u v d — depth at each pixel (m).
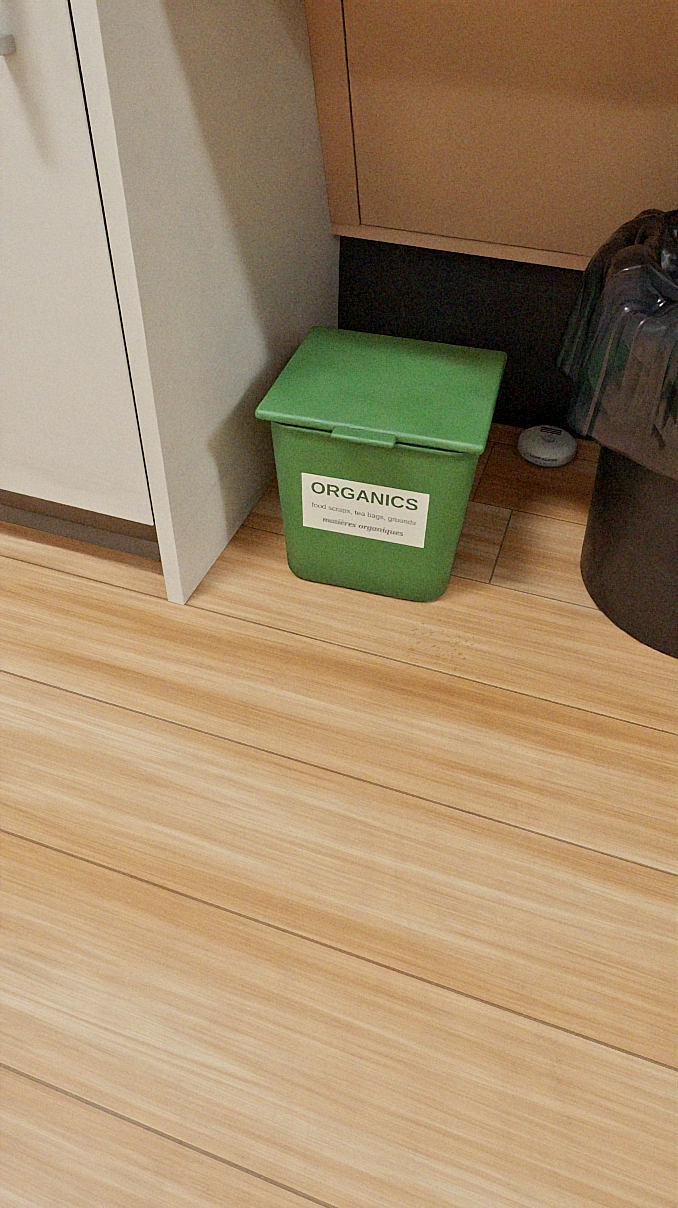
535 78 0.804
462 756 0.748
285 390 0.794
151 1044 0.563
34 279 0.674
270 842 0.679
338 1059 0.559
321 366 0.832
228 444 0.898
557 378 1.113
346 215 1.020
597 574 0.878
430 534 0.822
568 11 0.743
